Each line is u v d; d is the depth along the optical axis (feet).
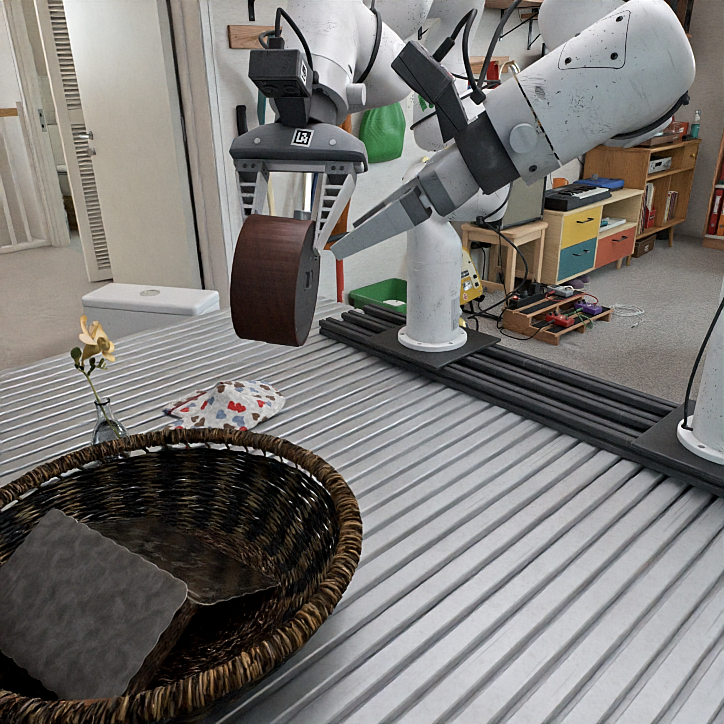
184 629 2.058
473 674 1.917
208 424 3.202
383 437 3.150
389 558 2.375
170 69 7.997
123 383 3.761
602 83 1.441
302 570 2.254
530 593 2.225
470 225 11.364
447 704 1.829
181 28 7.677
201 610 2.132
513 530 2.505
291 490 2.481
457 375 3.555
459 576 2.285
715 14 14.632
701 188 15.919
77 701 1.495
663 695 1.842
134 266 10.457
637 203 13.390
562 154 1.550
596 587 2.225
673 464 2.777
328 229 1.896
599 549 2.399
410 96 10.056
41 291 13.245
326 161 1.948
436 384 3.663
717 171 14.663
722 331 2.582
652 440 2.854
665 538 2.447
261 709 1.825
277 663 1.625
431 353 3.760
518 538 2.507
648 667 1.967
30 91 15.099
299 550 2.310
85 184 12.972
